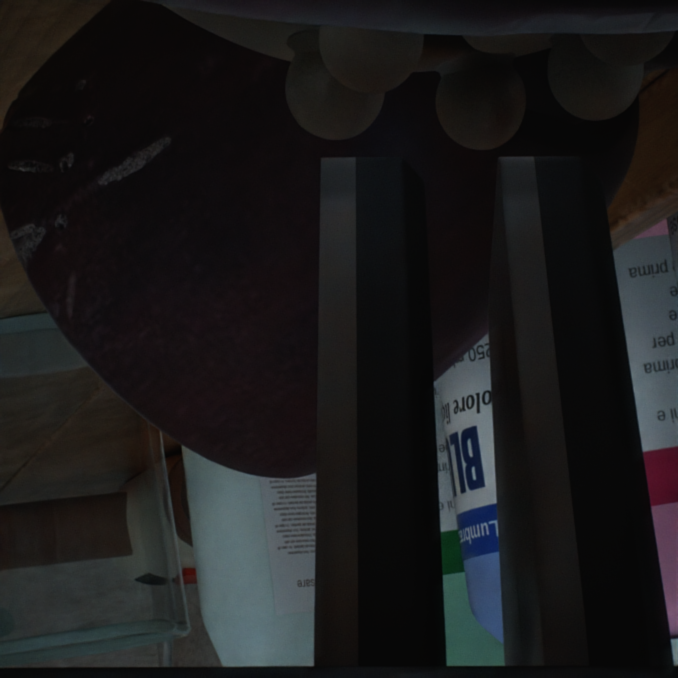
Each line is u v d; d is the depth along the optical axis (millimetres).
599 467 148
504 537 170
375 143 335
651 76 449
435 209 340
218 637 896
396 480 147
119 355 371
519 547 155
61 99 374
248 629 887
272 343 362
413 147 335
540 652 138
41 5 439
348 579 140
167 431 378
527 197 171
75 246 368
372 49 203
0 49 462
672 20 114
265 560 891
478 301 360
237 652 891
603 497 146
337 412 152
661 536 516
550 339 158
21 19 445
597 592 139
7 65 473
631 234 478
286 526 899
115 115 361
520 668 122
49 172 372
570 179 173
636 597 139
